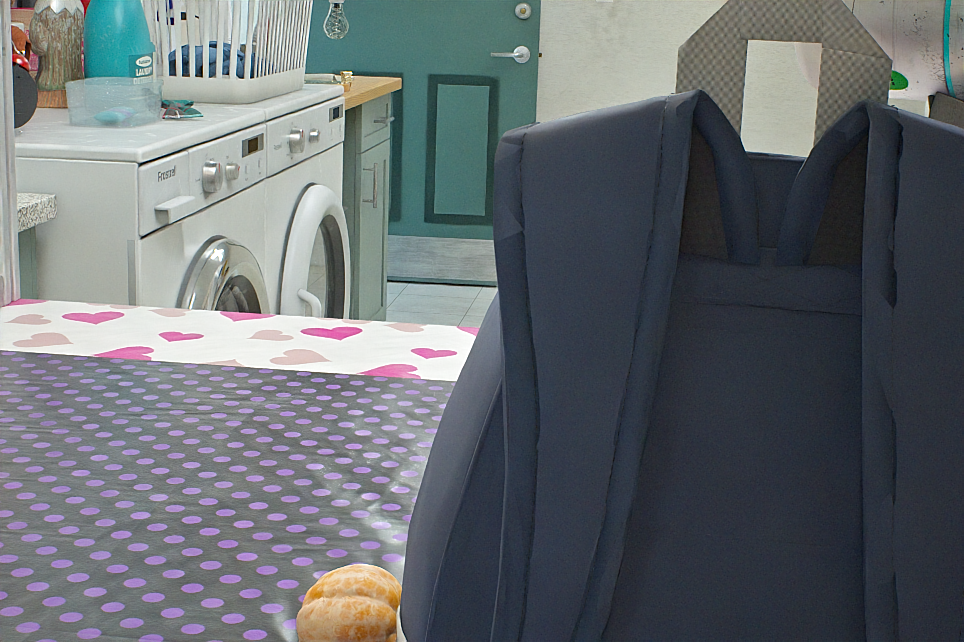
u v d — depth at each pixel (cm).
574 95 605.6
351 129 437.0
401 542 101.3
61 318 162.1
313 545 100.2
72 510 105.0
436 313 554.9
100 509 105.4
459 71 584.2
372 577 78.8
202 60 302.2
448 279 603.7
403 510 107.4
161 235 225.6
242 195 268.2
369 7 581.8
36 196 212.1
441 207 596.7
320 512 106.4
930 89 87.7
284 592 92.5
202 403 132.0
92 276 218.6
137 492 109.1
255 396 134.7
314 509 107.0
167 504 106.9
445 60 583.7
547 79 605.5
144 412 128.7
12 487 109.2
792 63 591.4
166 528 102.3
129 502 107.0
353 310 449.7
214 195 250.0
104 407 129.8
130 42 258.3
